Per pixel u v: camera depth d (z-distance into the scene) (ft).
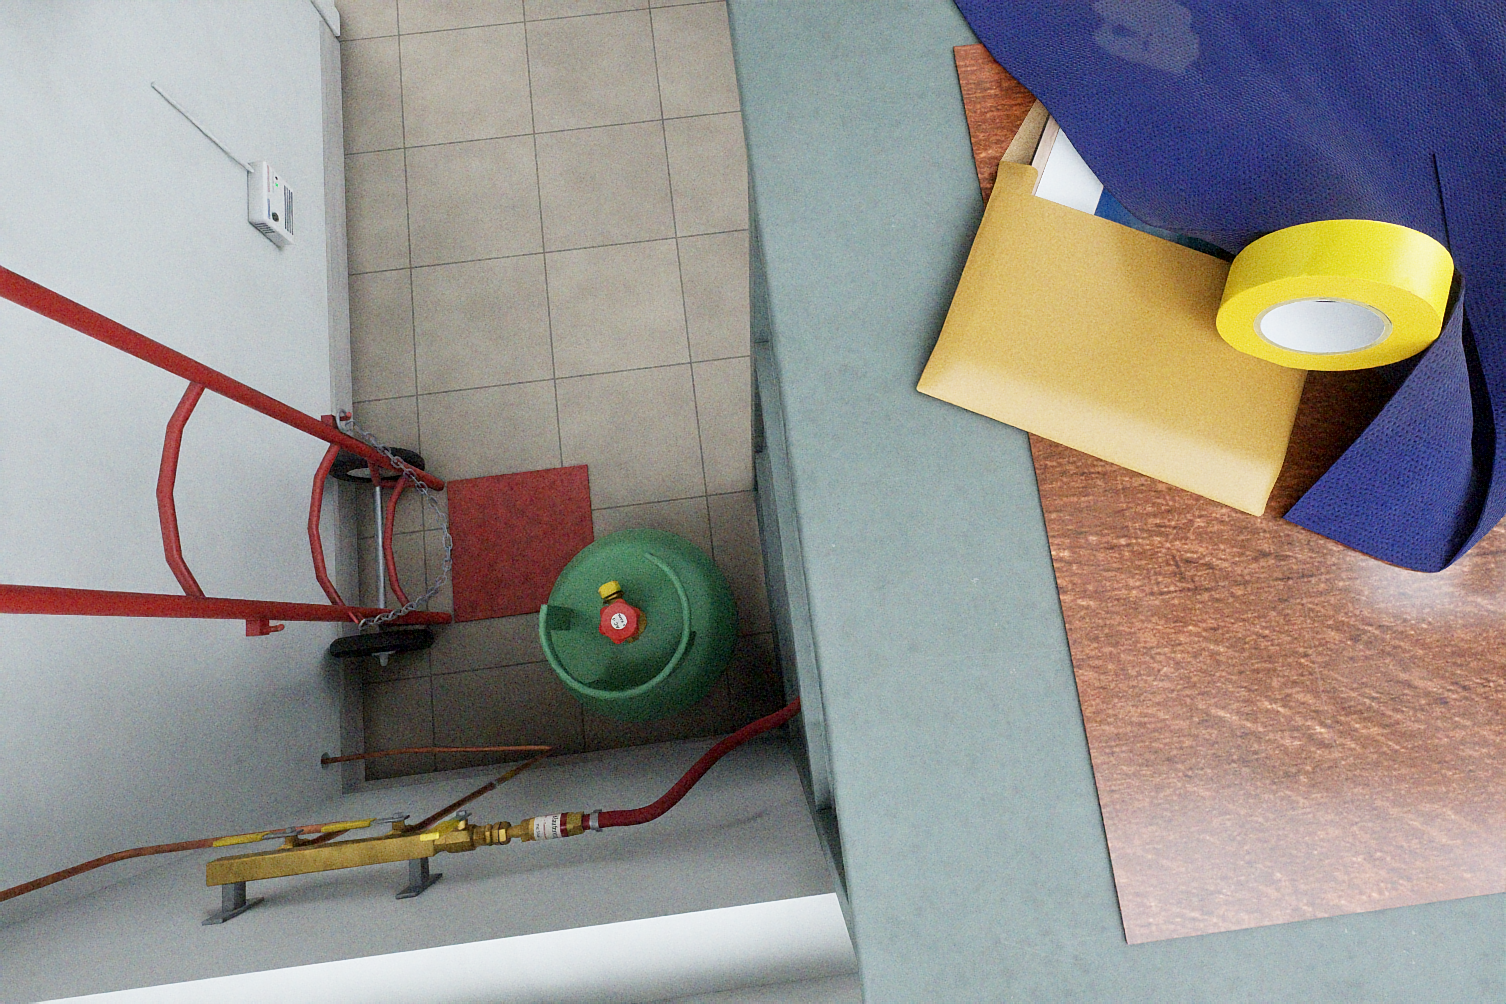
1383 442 0.891
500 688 4.993
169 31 3.948
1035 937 0.897
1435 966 0.894
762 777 3.492
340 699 4.761
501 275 5.501
